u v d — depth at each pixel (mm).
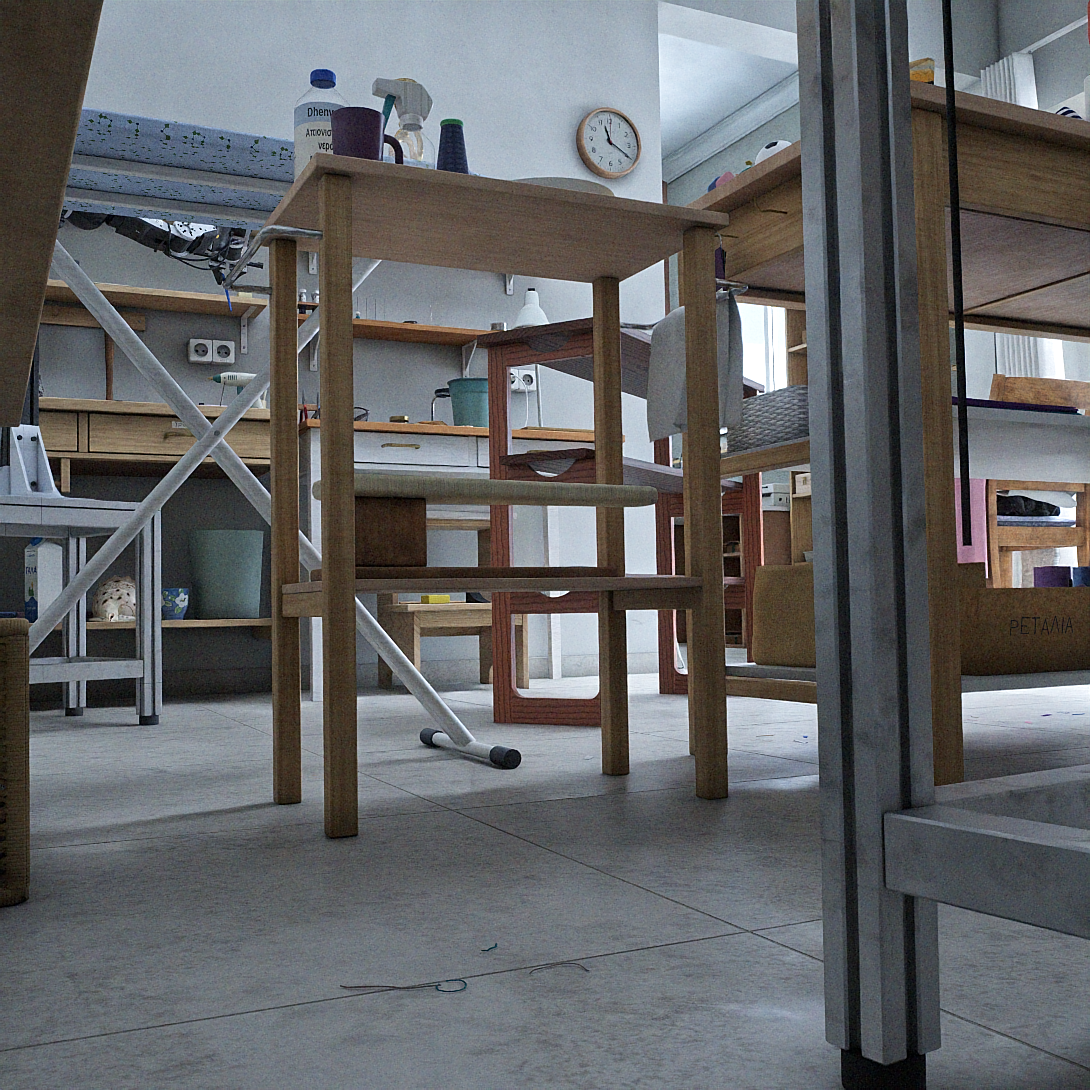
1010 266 1816
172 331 3451
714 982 741
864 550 562
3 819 1020
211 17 3542
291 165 1682
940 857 524
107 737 2277
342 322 1261
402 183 1300
